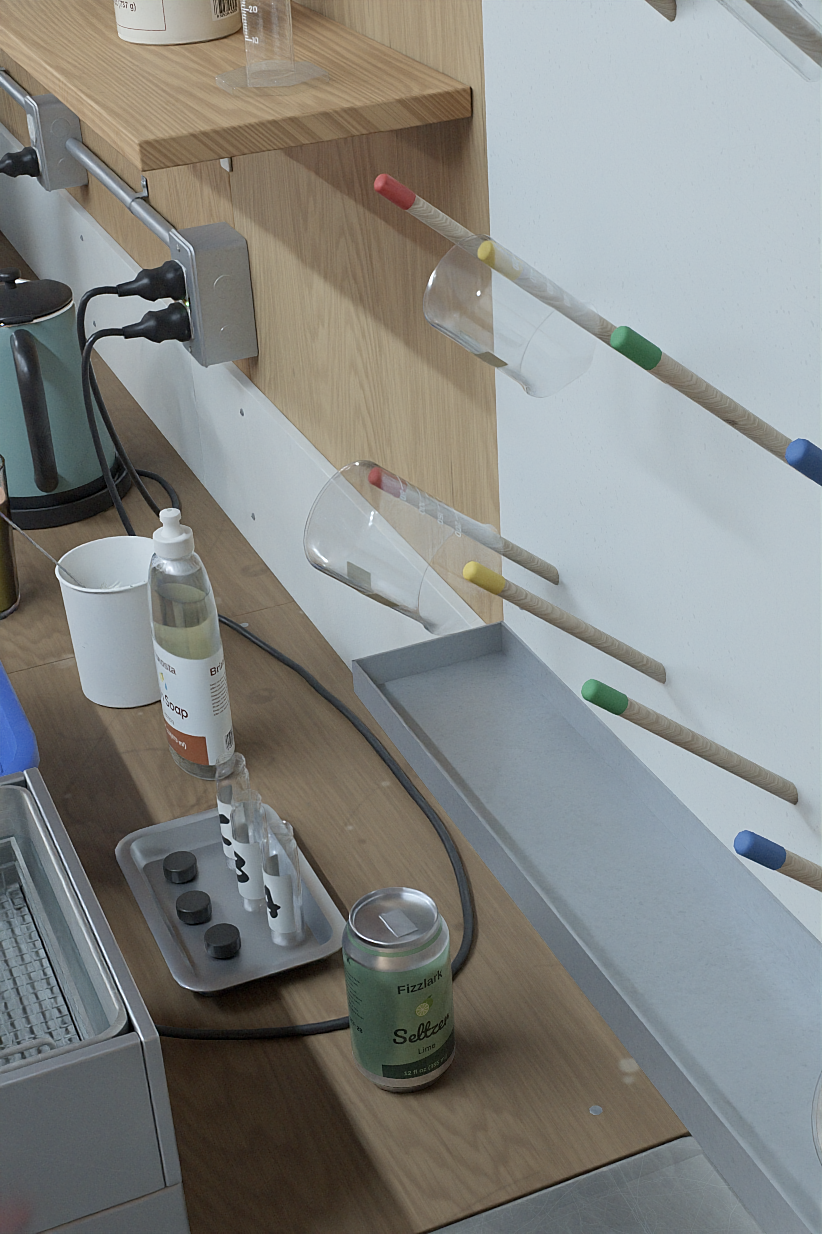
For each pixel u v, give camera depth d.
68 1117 0.924
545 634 1.167
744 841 0.729
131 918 1.324
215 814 1.395
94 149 2.105
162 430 2.074
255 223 1.591
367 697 1.183
